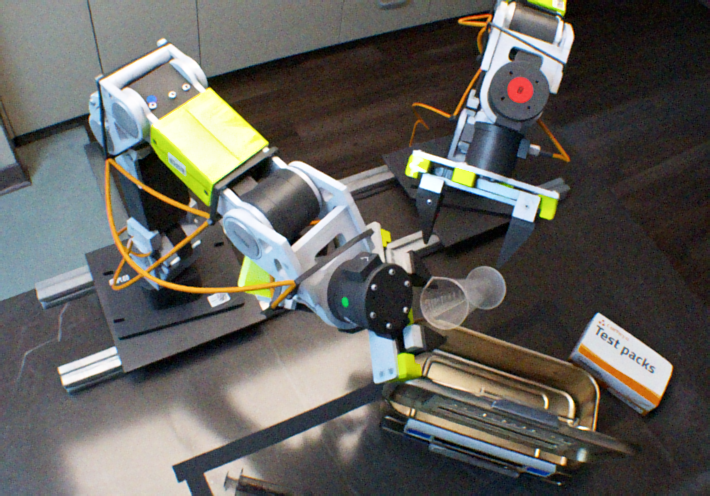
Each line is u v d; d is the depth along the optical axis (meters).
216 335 0.828
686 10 3.153
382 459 0.791
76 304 0.866
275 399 0.823
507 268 0.992
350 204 0.511
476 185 0.651
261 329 0.881
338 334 0.890
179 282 0.793
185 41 1.972
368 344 0.887
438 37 2.624
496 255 1.004
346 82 2.377
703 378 0.909
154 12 1.822
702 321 0.974
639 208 2.179
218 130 0.520
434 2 2.410
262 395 0.824
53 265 1.766
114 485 0.727
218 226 0.931
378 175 1.041
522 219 0.643
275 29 2.127
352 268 0.482
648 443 0.837
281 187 0.504
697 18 3.122
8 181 1.877
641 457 0.823
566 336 0.929
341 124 2.238
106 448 0.753
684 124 2.516
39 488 0.709
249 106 2.241
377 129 2.245
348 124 2.243
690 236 2.133
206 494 0.737
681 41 2.932
